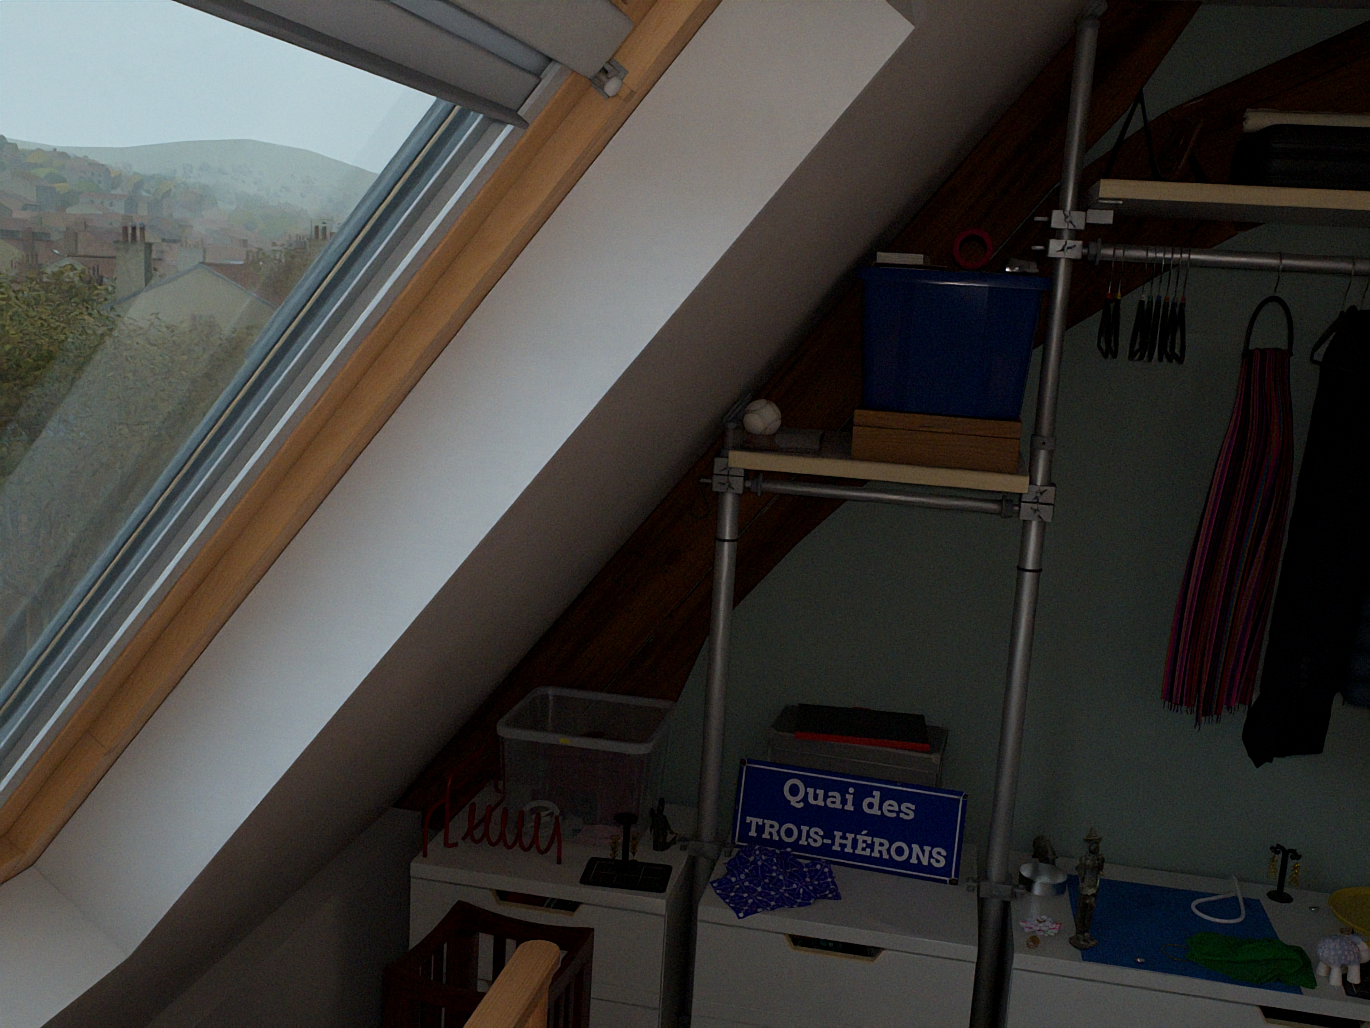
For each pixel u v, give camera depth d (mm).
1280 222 2736
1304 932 2778
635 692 3231
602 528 2416
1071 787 3099
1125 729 3053
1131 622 3013
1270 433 2562
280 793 1572
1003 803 2807
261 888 2231
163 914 1532
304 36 765
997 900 2844
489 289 1336
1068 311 2897
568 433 1347
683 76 1269
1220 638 2652
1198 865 3070
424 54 944
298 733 1461
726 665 2889
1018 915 2774
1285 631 2511
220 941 2338
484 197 1224
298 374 1267
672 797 3295
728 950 2734
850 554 3112
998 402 2492
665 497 3134
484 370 1354
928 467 2505
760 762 3010
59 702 1379
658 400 1716
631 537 3163
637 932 2767
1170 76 2818
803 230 1637
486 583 1676
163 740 1495
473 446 1369
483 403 1360
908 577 3095
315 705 1451
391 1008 2268
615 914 2770
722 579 2848
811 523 3081
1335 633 2465
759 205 1274
